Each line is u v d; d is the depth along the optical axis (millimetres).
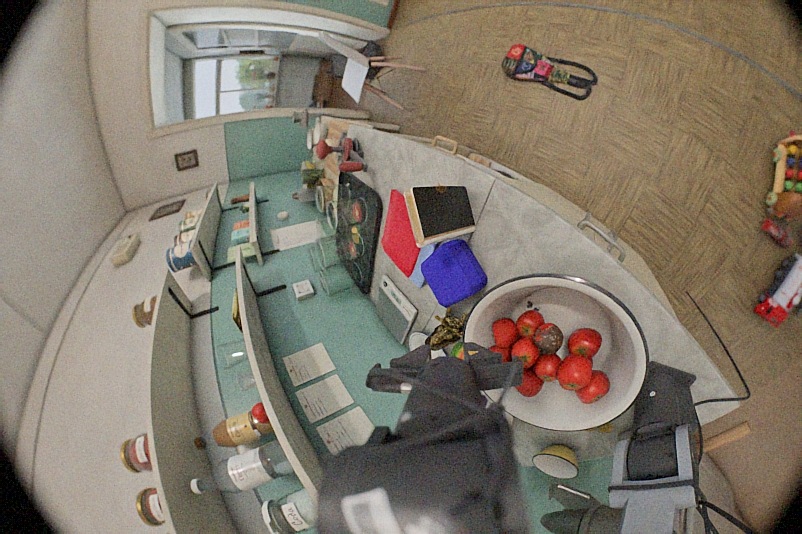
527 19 497
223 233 828
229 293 596
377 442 73
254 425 260
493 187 293
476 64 865
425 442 60
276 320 597
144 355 243
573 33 389
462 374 130
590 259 202
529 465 324
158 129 552
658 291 249
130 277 367
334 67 1391
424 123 1355
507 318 292
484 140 1056
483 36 729
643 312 144
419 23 970
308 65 2090
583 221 266
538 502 236
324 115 1066
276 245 881
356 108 2008
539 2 386
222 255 718
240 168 1320
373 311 751
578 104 575
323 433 369
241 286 443
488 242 329
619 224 613
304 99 2494
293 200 1262
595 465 292
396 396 516
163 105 537
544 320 257
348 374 536
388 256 538
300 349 550
